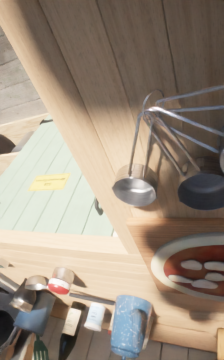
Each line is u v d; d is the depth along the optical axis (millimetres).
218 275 373
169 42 172
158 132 232
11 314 1104
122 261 490
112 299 742
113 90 211
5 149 1538
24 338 995
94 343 889
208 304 558
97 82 210
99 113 234
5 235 627
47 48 197
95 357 852
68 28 180
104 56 190
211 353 737
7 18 186
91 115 238
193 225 309
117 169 287
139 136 243
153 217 342
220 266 348
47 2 170
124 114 227
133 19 164
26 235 598
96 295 756
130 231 362
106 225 555
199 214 309
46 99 238
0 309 1145
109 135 252
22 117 1455
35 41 195
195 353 753
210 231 307
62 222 614
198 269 374
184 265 375
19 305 766
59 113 247
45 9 174
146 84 199
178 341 784
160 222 329
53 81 220
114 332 612
